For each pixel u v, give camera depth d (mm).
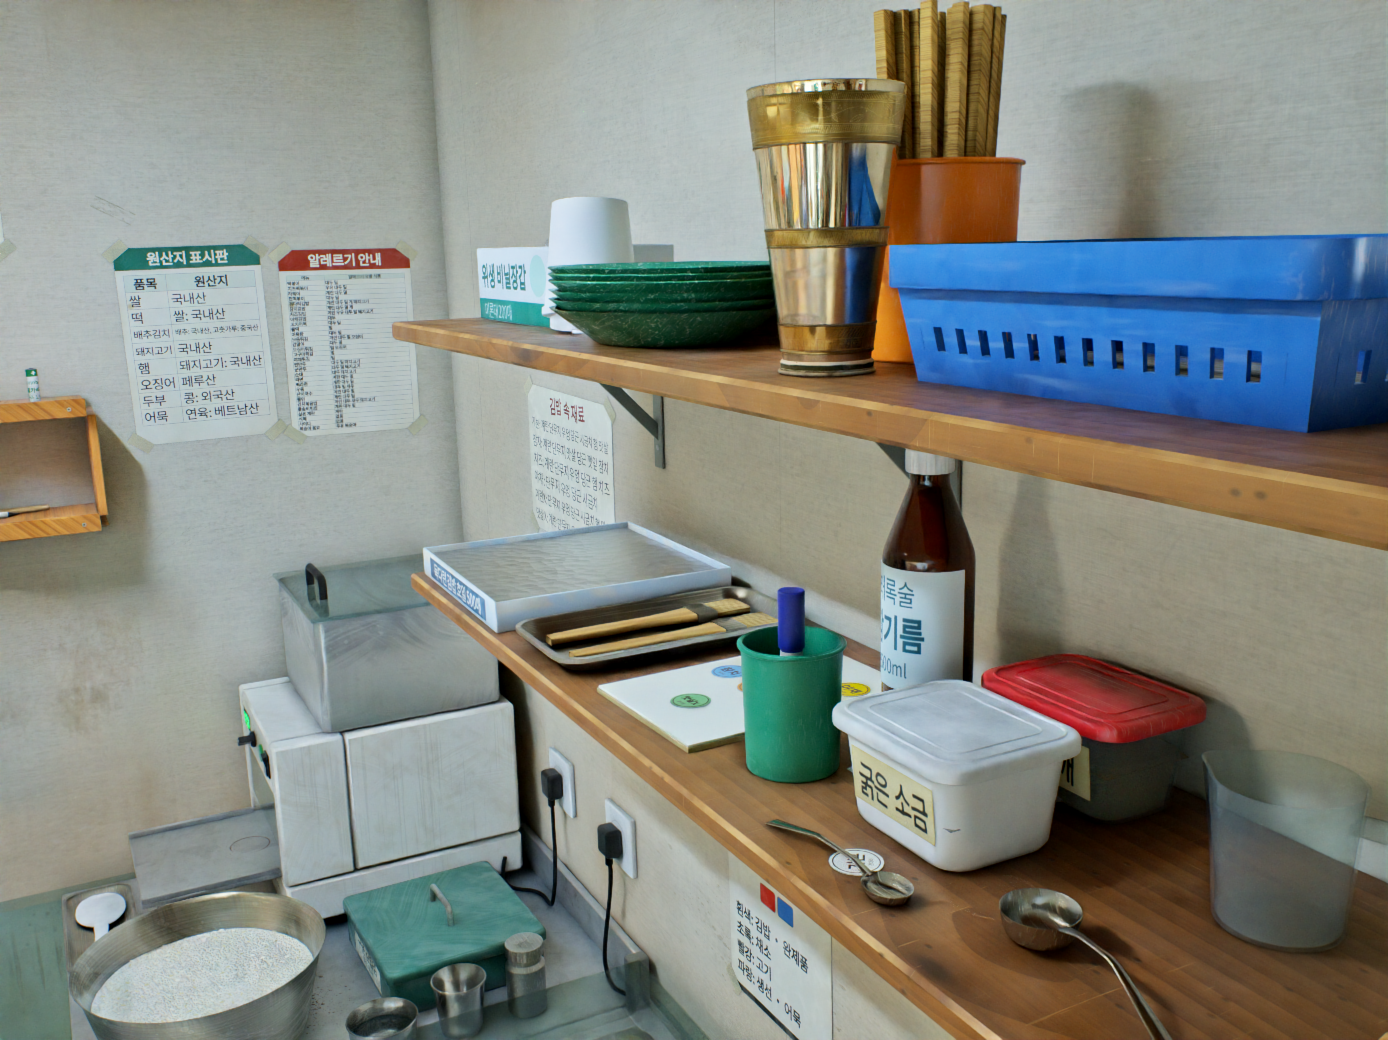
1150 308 533
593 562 1365
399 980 1657
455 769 1940
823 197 689
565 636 1155
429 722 1908
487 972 1724
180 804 2095
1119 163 819
